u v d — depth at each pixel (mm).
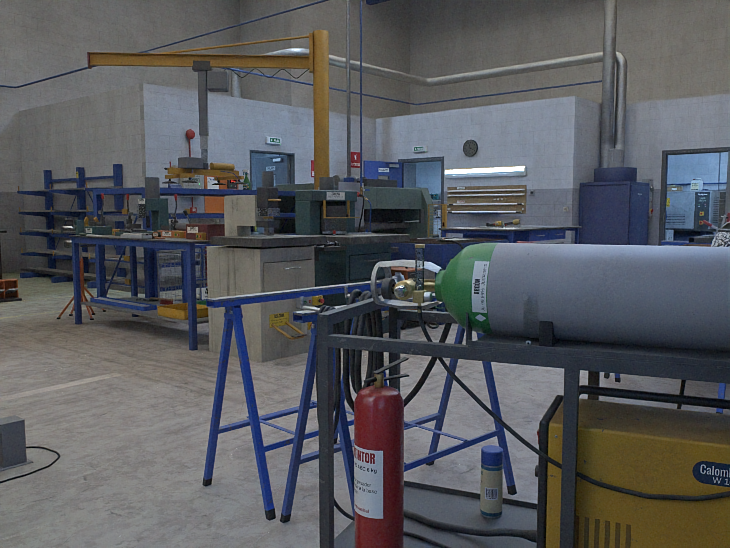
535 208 11326
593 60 11621
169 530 2407
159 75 14337
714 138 10750
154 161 9787
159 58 8041
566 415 1515
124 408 3886
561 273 1540
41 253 11536
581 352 1490
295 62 8184
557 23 15289
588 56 11657
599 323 1516
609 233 10802
